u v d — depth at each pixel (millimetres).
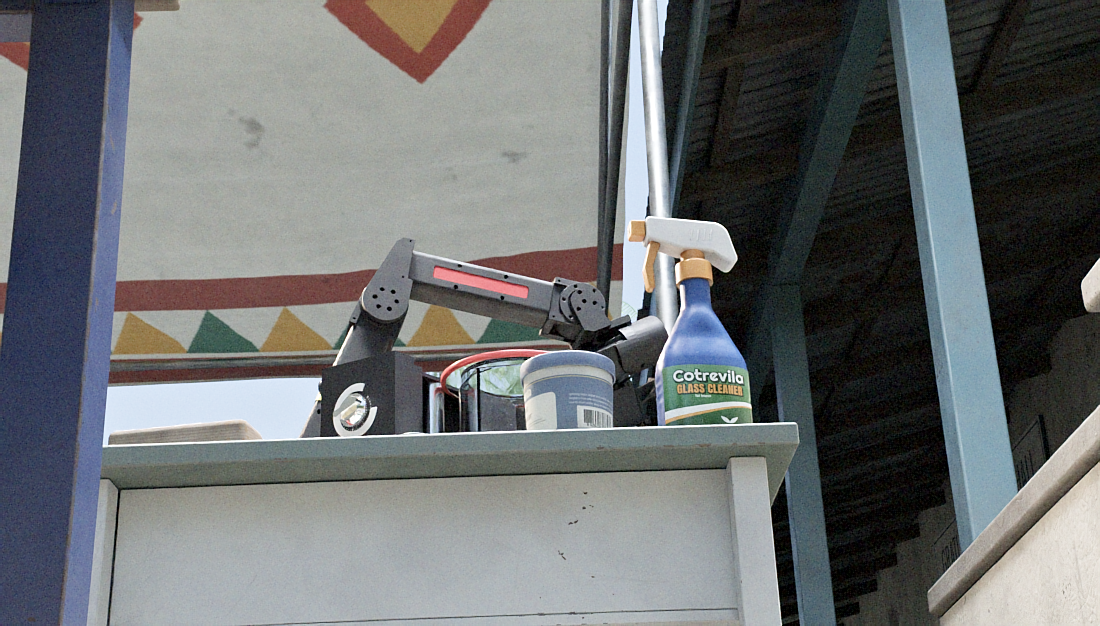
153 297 5688
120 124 731
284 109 4990
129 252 5513
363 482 1360
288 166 5181
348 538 1341
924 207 3673
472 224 5471
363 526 1345
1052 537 2516
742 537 1307
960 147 3723
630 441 1313
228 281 5625
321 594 1323
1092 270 2198
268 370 6050
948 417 3521
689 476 1359
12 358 663
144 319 5808
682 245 1456
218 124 5029
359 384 1683
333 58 4860
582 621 1313
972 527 3380
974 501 3399
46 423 652
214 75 4891
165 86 4913
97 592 1295
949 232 3640
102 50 719
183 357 6046
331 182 5291
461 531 1343
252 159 5148
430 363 6057
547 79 5043
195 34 4765
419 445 1313
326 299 5741
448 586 1325
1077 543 2404
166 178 5230
